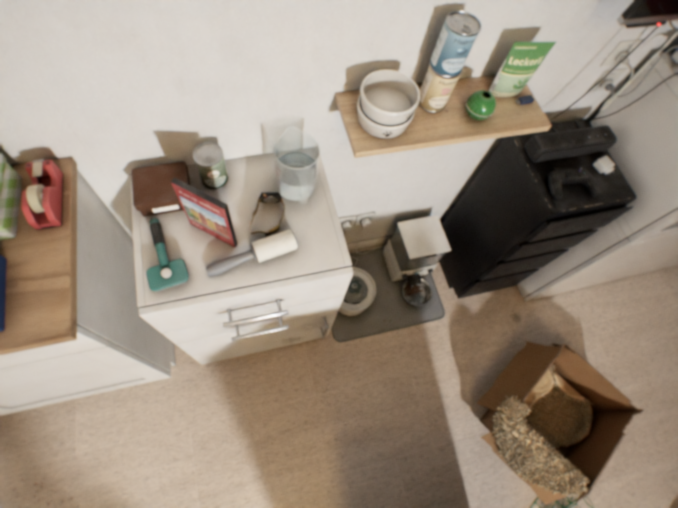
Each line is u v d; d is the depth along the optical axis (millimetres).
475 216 1550
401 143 932
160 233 969
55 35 693
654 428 1702
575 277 1617
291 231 980
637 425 1700
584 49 1055
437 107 967
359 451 1561
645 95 1154
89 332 896
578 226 1259
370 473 1532
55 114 838
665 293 1982
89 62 753
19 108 804
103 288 1021
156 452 1492
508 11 884
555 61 1070
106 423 1516
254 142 1075
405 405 1648
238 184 1078
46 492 1407
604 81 1192
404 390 1673
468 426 1636
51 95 795
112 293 1077
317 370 1674
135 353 1169
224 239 986
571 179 1167
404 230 1629
